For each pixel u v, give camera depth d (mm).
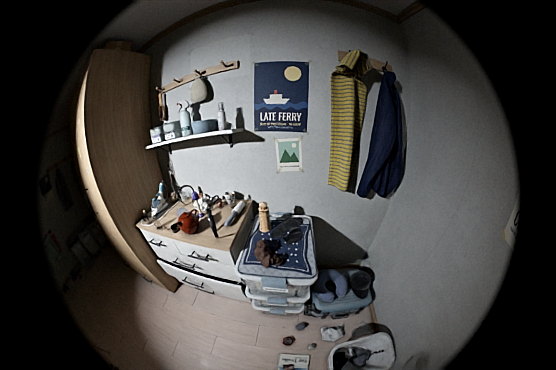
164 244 697
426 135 463
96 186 362
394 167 674
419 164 558
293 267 558
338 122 671
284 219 865
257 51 520
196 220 637
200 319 776
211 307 901
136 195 689
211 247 596
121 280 801
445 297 209
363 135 691
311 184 879
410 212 641
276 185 908
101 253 963
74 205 632
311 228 792
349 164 698
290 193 925
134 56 298
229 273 719
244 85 630
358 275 864
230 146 807
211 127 660
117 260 1014
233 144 804
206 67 568
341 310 745
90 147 274
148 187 804
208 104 690
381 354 347
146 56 397
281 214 914
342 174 740
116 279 773
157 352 341
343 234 1053
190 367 350
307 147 772
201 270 767
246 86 632
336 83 567
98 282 558
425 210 511
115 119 407
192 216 624
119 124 452
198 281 796
